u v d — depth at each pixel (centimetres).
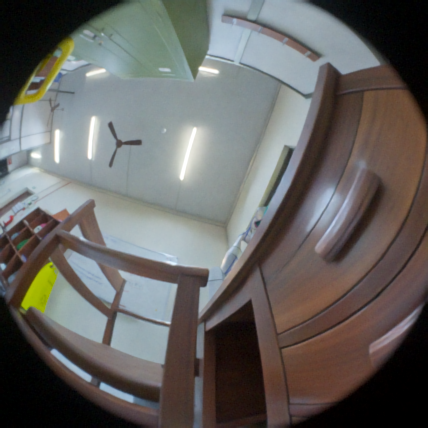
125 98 201.1
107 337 29.5
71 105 165.0
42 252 13.0
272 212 24.6
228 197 333.2
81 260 131.0
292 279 17.1
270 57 64.3
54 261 17.1
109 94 185.5
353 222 8.7
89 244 20.6
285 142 156.0
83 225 32.5
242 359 37.1
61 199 199.5
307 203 19.3
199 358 37.0
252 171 265.1
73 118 190.6
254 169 256.3
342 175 12.8
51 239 16.9
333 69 8.8
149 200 334.6
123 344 74.1
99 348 13.1
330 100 12.8
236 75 191.3
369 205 8.1
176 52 43.6
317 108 14.2
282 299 17.2
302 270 15.9
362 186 7.8
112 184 307.9
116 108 210.2
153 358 74.5
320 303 10.5
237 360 36.5
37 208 103.3
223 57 85.7
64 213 148.5
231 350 41.3
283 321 14.5
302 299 13.5
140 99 209.2
